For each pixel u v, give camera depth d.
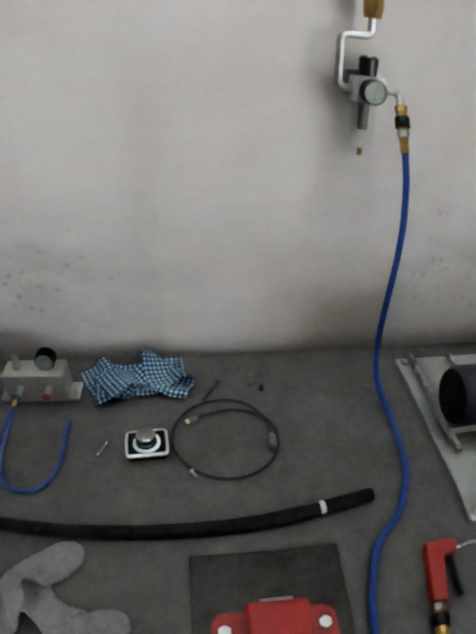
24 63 0.642
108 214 0.827
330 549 0.639
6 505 0.689
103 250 0.871
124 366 0.979
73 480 0.742
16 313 0.940
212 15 0.628
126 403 0.893
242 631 0.526
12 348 0.995
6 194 0.780
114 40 0.639
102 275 0.904
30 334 0.976
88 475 0.752
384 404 0.872
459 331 1.065
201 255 0.895
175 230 0.859
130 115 0.720
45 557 0.617
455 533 0.653
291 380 0.953
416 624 0.537
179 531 0.653
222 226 0.861
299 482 0.750
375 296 0.984
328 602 0.569
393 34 0.654
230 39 0.655
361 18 0.638
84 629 0.512
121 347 1.016
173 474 0.761
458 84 0.707
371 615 0.540
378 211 0.862
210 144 0.764
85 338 0.994
